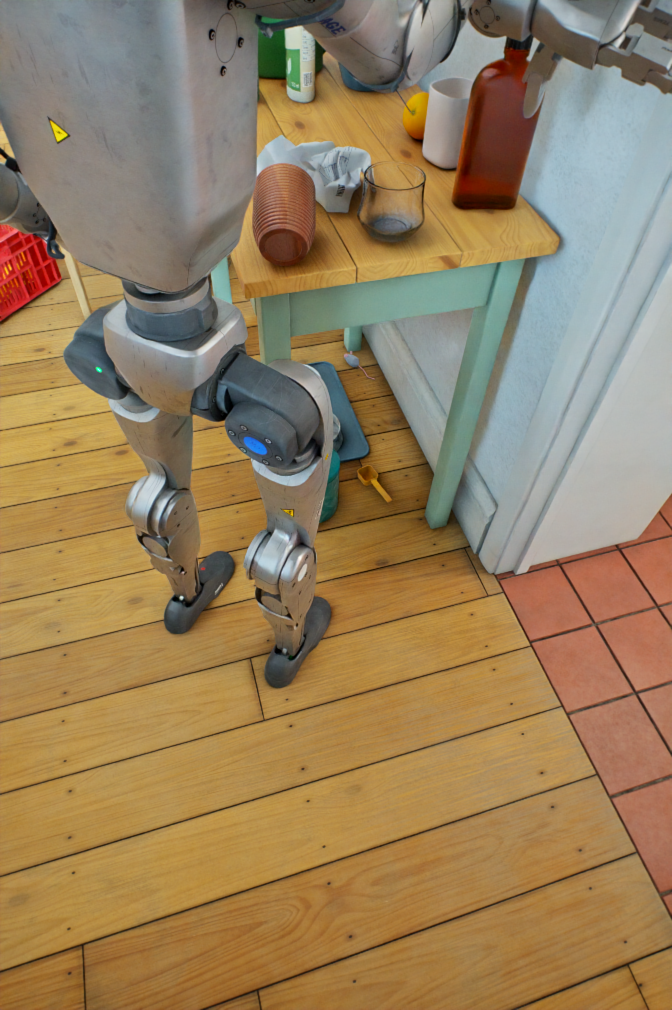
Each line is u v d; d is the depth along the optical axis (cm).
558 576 137.8
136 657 123.8
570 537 133.6
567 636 129.1
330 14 39.8
